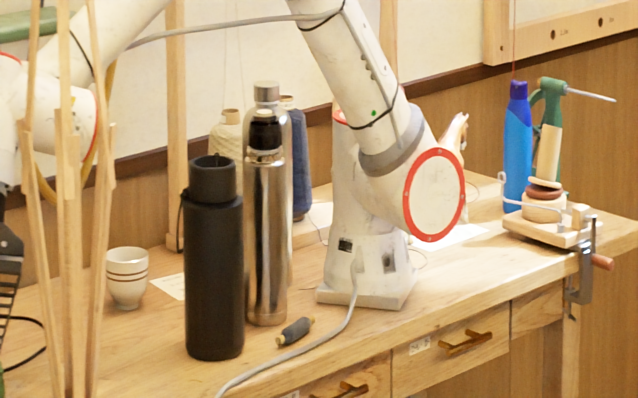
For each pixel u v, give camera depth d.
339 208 2.819
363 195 2.754
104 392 2.505
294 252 3.057
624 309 4.172
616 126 4.051
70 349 2.330
